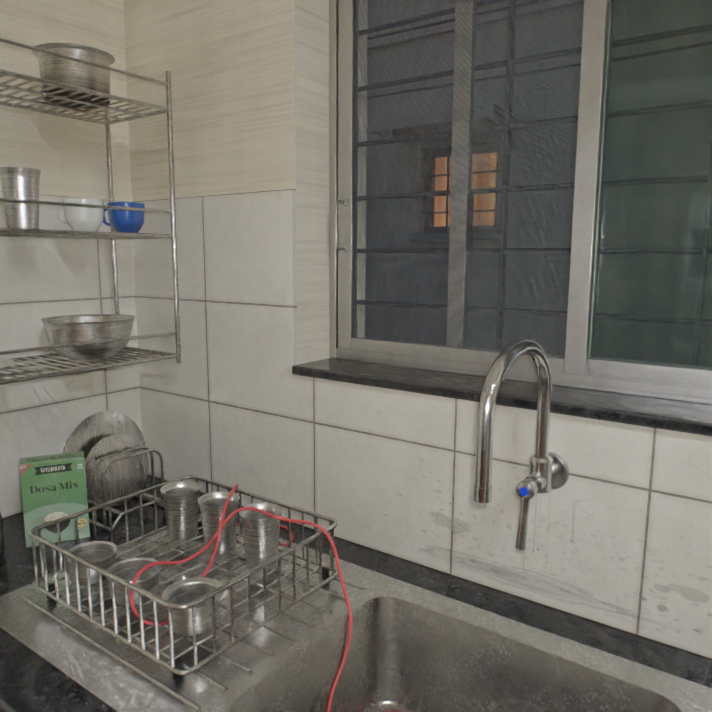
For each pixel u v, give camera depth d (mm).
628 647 865
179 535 1122
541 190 1016
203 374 1374
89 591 872
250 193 1225
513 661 879
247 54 1198
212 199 1289
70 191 1339
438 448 1048
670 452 837
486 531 1015
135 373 1504
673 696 762
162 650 812
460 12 1057
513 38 1012
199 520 1214
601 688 809
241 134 1233
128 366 1487
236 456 1344
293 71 1139
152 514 1307
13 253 1245
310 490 1230
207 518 1063
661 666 824
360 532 1170
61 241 1323
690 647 852
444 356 1149
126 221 1264
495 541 1007
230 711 747
